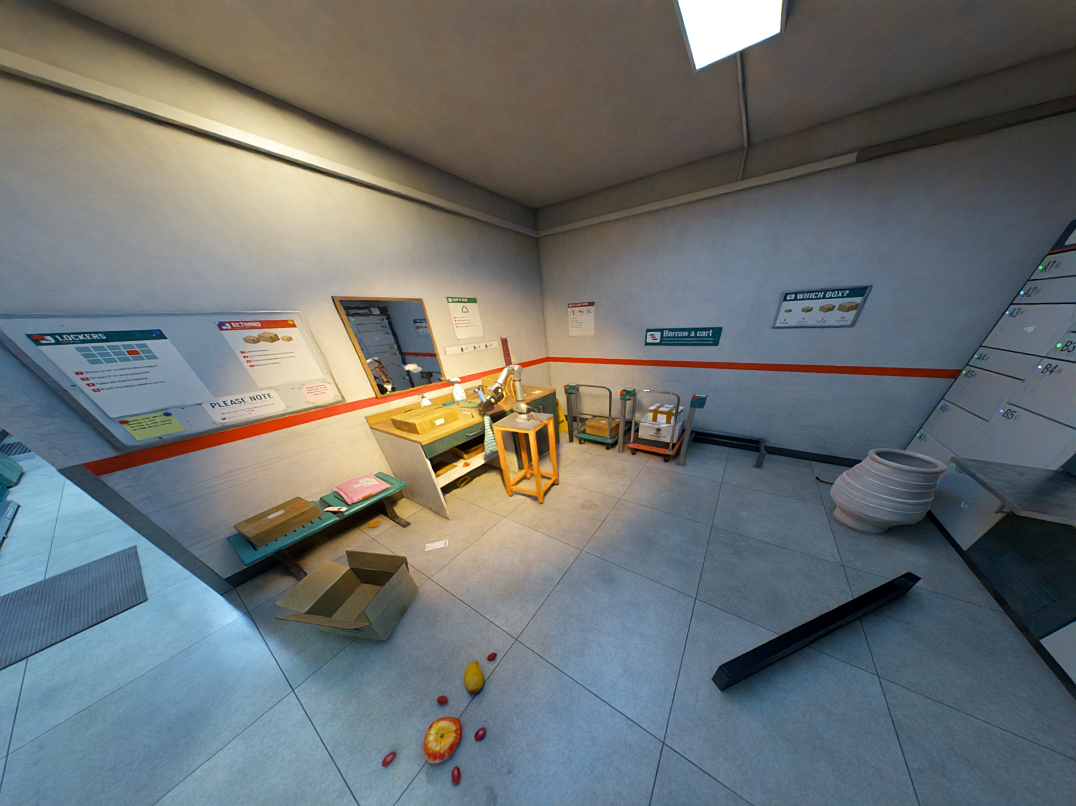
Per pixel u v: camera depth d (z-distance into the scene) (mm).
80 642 1294
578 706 995
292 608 1214
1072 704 937
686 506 1987
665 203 2122
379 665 1146
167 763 912
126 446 1129
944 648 1105
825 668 1063
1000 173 1418
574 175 2060
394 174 1677
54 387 981
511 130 1537
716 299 2277
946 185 1510
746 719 942
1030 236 1457
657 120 1518
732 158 1863
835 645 1133
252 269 1308
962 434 1599
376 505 2082
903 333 1844
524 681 1071
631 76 1229
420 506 2139
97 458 1098
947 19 1050
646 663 1107
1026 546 1138
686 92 1335
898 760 842
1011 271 1534
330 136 1414
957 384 1741
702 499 2052
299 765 893
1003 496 972
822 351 2095
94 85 910
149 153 1035
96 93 916
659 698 1004
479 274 2335
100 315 1018
